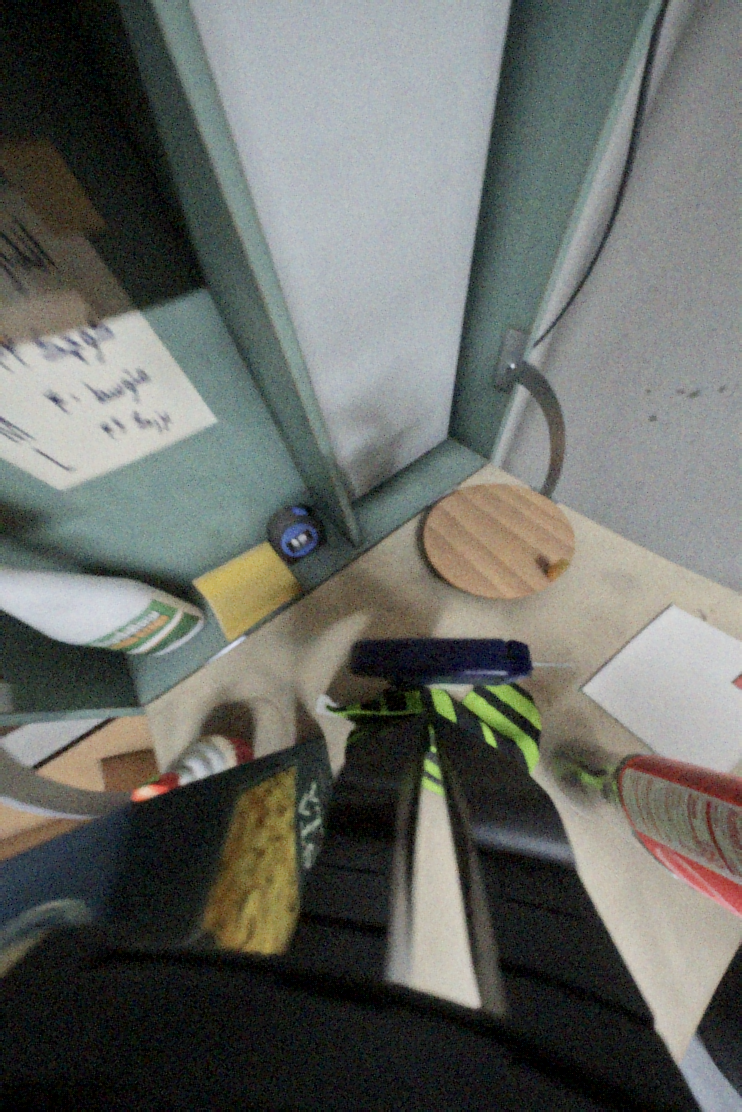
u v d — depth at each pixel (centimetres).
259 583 34.8
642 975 18.8
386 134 19.6
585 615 28.3
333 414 28.0
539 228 24.1
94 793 21.9
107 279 18.6
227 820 11.9
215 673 30.6
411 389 32.0
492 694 25.8
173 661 32.0
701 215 36.2
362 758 7.3
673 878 20.1
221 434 26.5
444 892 20.8
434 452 42.4
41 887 8.3
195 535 31.7
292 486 34.9
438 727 10.1
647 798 14.0
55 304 18.2
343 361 25.4
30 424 20.4
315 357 23.8
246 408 26.3
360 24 17.3
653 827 13.7
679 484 48.6
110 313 19.2
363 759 7.2
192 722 28.6
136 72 13.3
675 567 29.4
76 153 16.6
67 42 15.6
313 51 16.7
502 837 5.2
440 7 18.8
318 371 24.6
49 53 15.5
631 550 30.8
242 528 34.7
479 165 23.7
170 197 17.1
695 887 13.4
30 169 16.2
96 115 16.4
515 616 29.1
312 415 20.1
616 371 46.3
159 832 9.3
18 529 23.6
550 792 22.4
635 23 18.8
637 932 19.4
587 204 38.0
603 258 42.1
